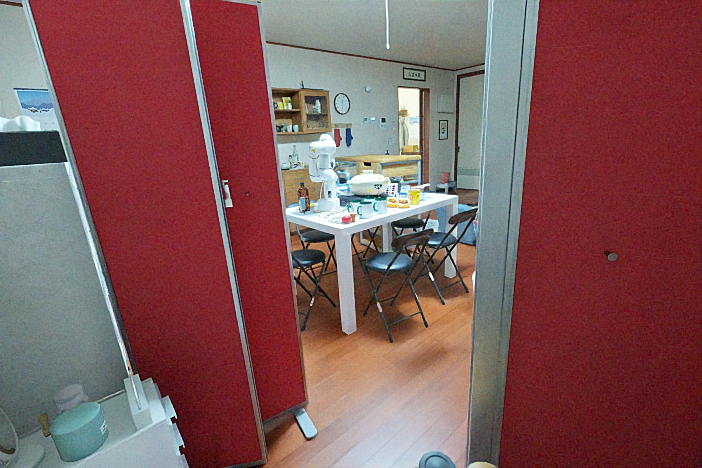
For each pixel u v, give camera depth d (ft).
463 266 9.692
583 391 1.593
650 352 1.469
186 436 3.711
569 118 1.279
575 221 1.381
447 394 4.975
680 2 1.112
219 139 3.489
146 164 2.891
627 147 1.265
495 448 1.793
